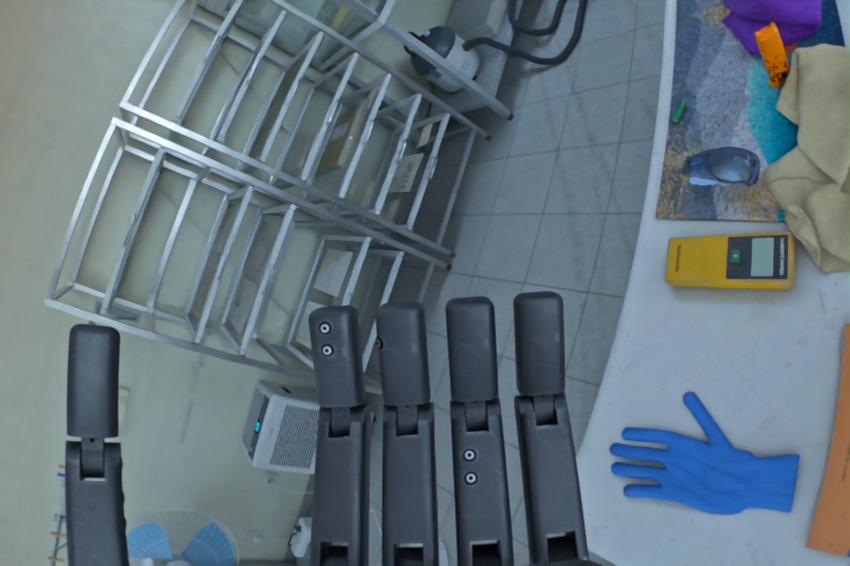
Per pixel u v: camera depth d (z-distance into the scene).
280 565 2.118
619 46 1.629
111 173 1.594
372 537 1.813
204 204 1.887
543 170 1.785
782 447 0.330
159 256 1.783
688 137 0.538
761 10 0.417
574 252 1.524
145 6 1.607
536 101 1.963
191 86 1.348
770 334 0.383
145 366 1.764
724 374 0.413
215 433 1.967
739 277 0.412
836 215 0.342
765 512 0.316
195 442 1.907
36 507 1.422
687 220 0.513
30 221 1.432
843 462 0.266
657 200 0.560
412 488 0.106
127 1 1.554
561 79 1.868
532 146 1.888
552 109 1.856
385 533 0.100
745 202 0.447
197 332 1.433
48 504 1.460
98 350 0.089
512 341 1.617
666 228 0.536
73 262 1.557
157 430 1.798
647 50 1.499
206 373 1.935
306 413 1.858
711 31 0.539
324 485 0.108
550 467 0.105
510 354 1.602
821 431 0.302
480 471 0.107
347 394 0.119
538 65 2.036
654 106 1.410
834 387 0.305
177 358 1.852
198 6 1.752
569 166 1.673
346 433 0.122
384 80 1.798
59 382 1.528
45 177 1.455
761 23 0.441
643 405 0.482
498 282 1.785
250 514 2.079
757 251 0.401
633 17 1.602
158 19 1.654
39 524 1.421
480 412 0.118
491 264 1.855
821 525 0.258
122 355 1.701
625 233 1.372
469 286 1.919
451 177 2.321
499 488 0.103
